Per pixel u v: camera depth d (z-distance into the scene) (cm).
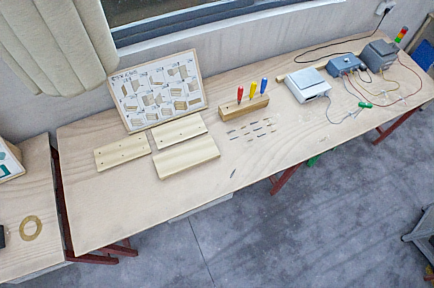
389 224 176.7
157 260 165.0
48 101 110.1
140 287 156.1
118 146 117.2
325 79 142.7
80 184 109.0
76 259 109.4
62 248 95.0
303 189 191.4
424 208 177.7
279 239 172.7
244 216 180.8
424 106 226.2
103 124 125.4
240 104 123.8
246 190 190.7
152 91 115.9
